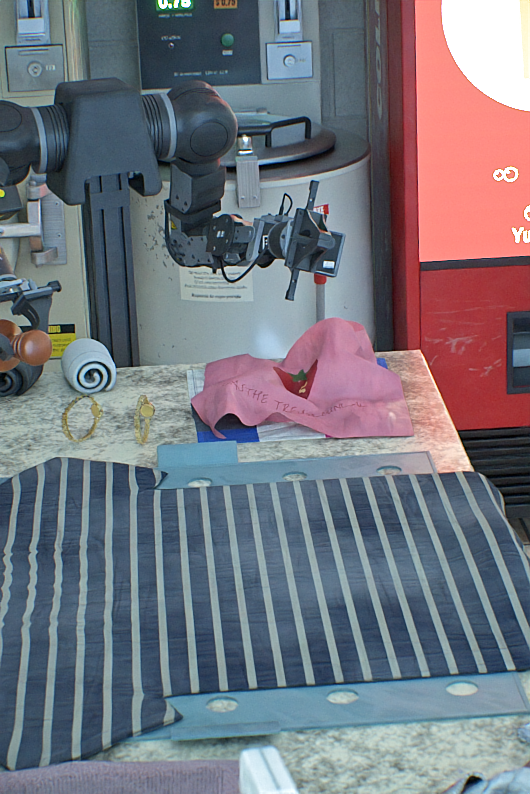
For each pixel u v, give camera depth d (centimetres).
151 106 304.7
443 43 403.6
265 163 411.6
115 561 228.4
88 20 466.5
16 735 191.6
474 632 208.3
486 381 427.7
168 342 421.7
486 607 212.9
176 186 317.5
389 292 448.9
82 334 382.6
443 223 415.9
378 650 205.4
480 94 407.5
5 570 227.1
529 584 216.1
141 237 418.4
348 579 221.5
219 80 455.2
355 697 198.2
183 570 225.4
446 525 233.6
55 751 189.0
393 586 219.3
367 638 208.0
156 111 304.5
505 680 199.4
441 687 198.6
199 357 419.2
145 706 196.1
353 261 423.0
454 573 221.3
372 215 473.8
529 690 198.1
